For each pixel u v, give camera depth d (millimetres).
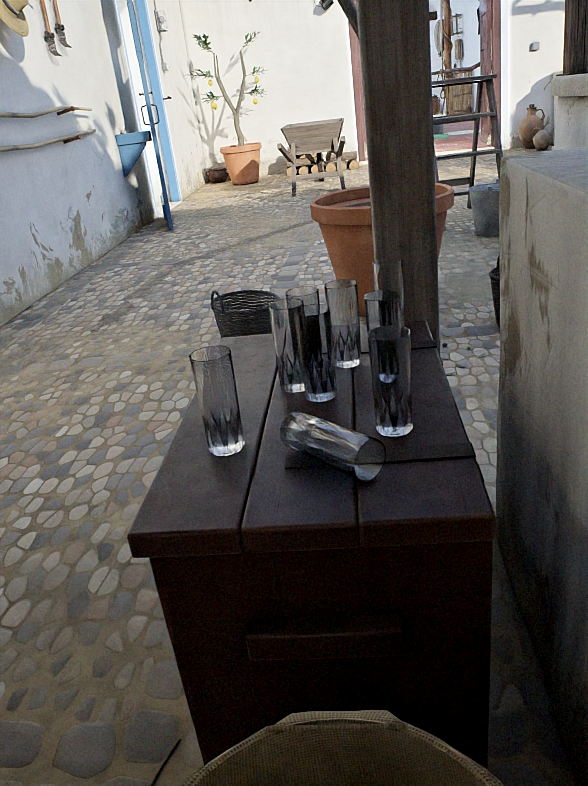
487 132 8321
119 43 5298
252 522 705
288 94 7763
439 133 10387
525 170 895
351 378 1024
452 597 730
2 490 1757
